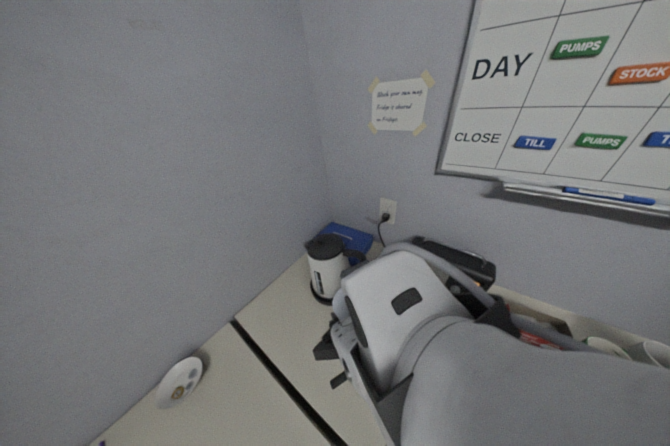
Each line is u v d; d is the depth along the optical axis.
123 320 0.323
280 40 0.427
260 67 0.408
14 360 0.222
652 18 0.192
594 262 0.379
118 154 0.266
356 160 0.618
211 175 0.390
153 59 0.266
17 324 0.219
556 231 0.394
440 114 0.405
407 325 0.091
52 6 0.182
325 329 0.493
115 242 0.289
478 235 0.512
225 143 0.395
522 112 0.317
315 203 0.742
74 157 0.230
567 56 0.248
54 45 0.191
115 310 0.310
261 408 0.358
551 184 0.345
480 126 0.366
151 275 0.345
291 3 0.420
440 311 0.097
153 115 0.287
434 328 0.084
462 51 0.326
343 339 0.158
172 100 0.301
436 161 0.468
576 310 0.457
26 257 0.215
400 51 0.381
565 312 0.468
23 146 0.194
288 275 0.672
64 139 0.219
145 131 0.284
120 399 0.345
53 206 0.225
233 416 0.348
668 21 0.187
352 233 0.742
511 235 0.458
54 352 0.254
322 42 0.462
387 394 0.065
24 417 0.238
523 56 0.279
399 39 0.370
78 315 0.270
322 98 0.558
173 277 0.380
